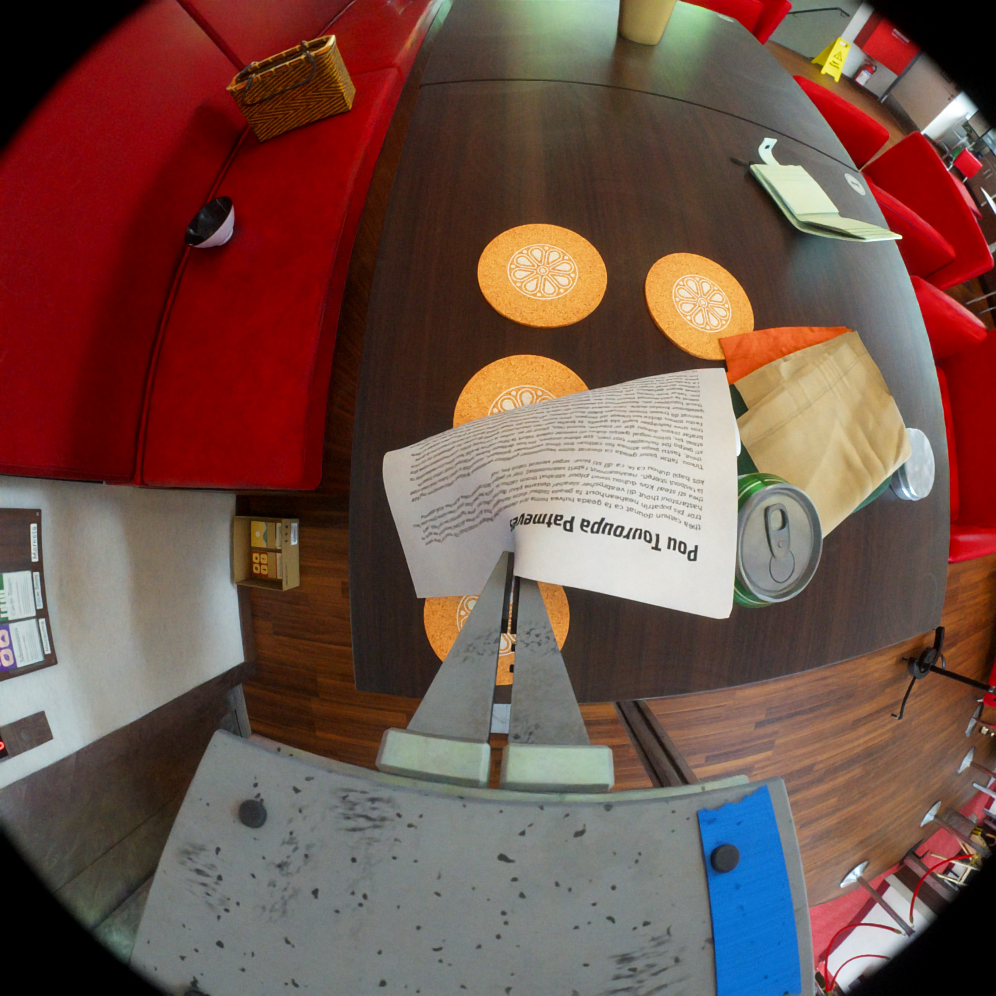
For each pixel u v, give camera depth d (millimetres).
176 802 779
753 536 145
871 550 249
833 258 263
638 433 158
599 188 271
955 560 286
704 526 129
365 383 266
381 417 265
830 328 254
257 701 1295
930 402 253
